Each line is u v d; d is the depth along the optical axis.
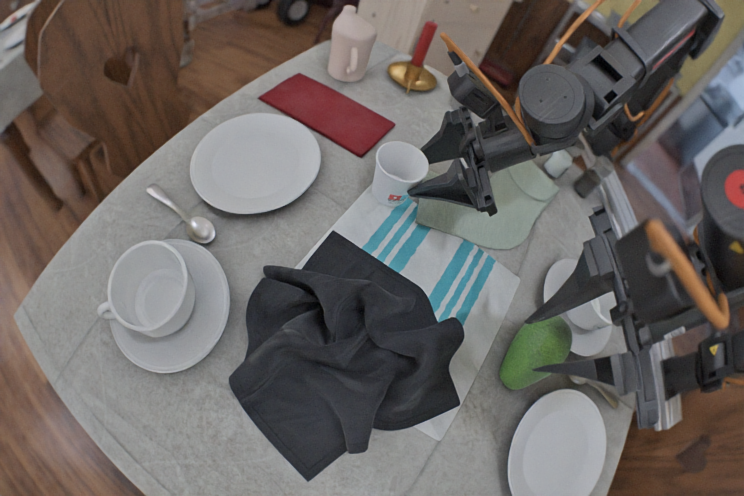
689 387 0.333
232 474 0.254
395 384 0.322
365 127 0.469
